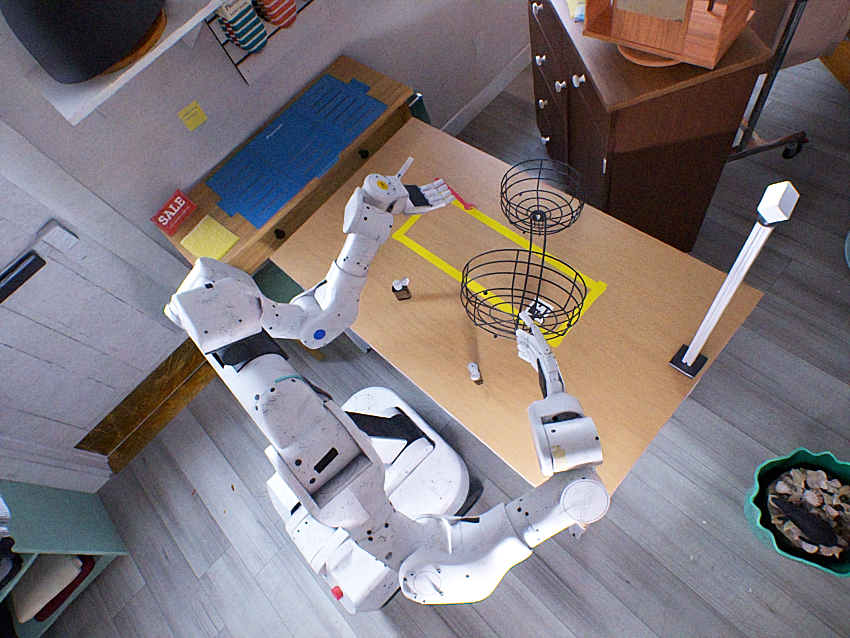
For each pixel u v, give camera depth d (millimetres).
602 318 1248
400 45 2157
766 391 1805
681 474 1758
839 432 1695
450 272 1418
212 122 1769
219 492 2168
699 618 1572
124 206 1716
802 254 1987
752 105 2348
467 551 822
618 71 1382
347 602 1551
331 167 1706
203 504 2162
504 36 2589
